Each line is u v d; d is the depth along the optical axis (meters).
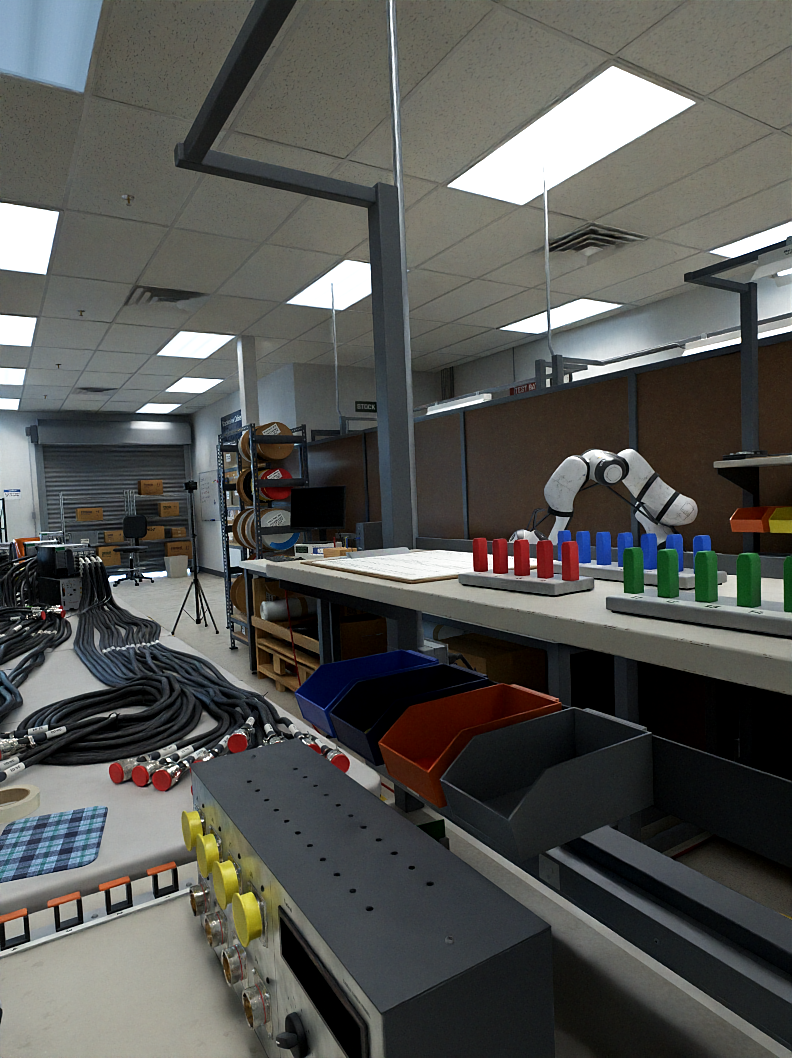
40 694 2.004
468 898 0.546
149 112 2.934
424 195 3.872
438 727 0.804
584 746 0.740
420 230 4.386
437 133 3.217
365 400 8.916
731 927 0.621
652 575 0.597
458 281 5.475
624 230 4.530
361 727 0.900
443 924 0.515
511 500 3.564
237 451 5.871
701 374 2.569
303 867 0.604
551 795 0.593
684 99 3.010
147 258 4.665
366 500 4.932
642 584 0.494
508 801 0.682
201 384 9.584
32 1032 0.702
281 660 4.455
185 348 7.348
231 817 0.706
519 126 3.180
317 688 0.993
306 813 0.707
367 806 0.717
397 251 1.105
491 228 4.405
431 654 1.152
